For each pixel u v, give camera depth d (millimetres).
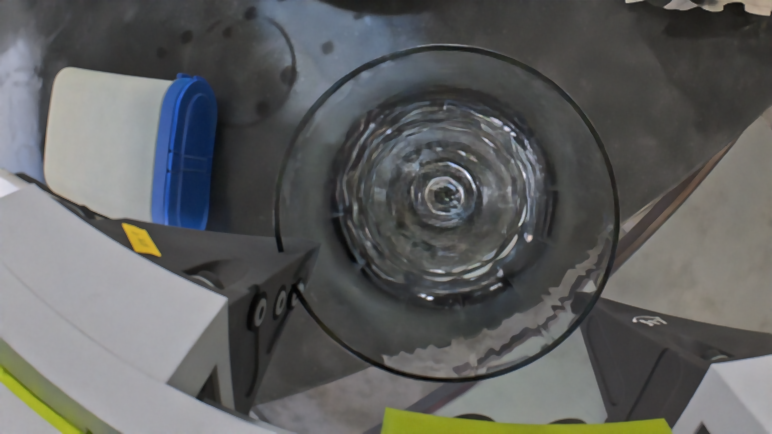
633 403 67
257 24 260
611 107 284
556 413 235
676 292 285
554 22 300
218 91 238
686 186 338
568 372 250
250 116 238
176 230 65
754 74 313
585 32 301
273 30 261
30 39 210
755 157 338
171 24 246
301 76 254
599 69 292
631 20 311
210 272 51
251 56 251
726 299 287
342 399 674
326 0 275
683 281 289
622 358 78
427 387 725
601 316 95
